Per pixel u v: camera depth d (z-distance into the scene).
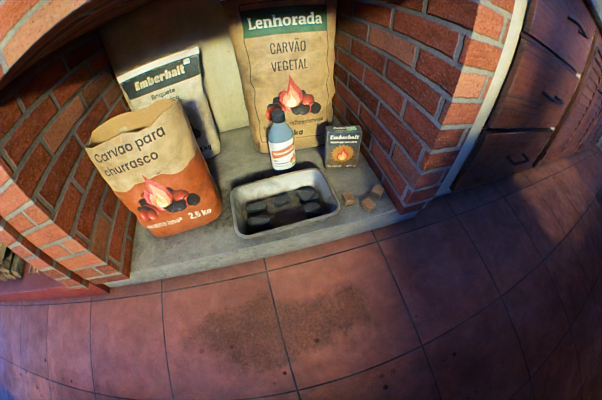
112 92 0.509
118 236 0.498
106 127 0.377
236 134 0.837
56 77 0.249
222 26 0.533
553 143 0.553
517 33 0.213
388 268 0.596
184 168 0.446
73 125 0.340
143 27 0.436
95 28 0.320
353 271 0.597
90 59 0.366
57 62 0.238
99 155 0.334
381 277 0.583
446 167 0.472
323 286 0.576
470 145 0.460
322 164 0.722
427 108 0.382
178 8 0.435
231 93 0.735
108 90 0.485
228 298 0.560
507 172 0.606
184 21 0.477
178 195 0.486
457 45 0.249
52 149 0.273
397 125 0.502
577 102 0.367
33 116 0.204
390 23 0.374
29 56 0.096
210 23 0.512
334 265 0.610
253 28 0.453
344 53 0.632
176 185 0.462
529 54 0.232
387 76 0.470
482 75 0.275
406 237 0.650
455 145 0.414
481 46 0.227
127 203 0.452
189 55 0.504
